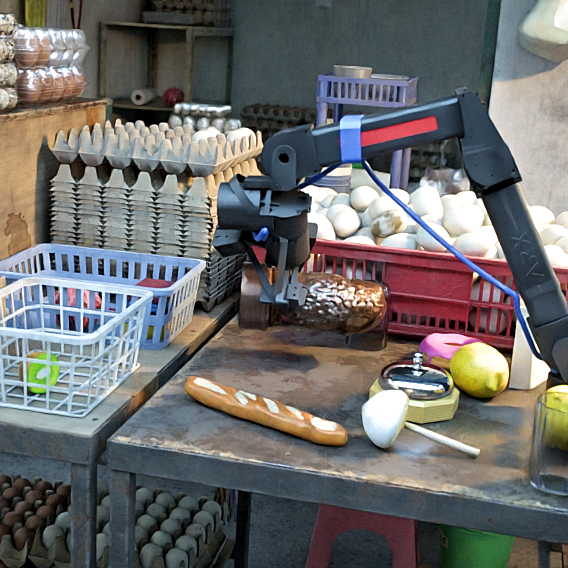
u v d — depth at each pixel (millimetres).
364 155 1229
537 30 2224
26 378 1254
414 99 2190
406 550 2390
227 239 1330
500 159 1194
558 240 1606
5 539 1876
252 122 4627
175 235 1652
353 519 2398
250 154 1834
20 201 1642
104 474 3054
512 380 1406
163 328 1507
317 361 1473
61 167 1683
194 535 1912
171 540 1892
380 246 1574
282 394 1334
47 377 1205
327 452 1162
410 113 1209
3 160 1570
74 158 1669
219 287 1714
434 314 1583
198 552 1890
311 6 4728
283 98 4870
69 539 1869
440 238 1270
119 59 4613
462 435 1234
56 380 1297
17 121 1600
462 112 1185
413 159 4511
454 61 4635
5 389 1294
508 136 2598
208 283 1677
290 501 2953
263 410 1217
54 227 1708
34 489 2089
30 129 1646
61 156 1672
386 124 1215
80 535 1209
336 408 1297
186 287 1546
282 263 1297
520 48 2537
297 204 1272
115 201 1667
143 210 1659
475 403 1343
